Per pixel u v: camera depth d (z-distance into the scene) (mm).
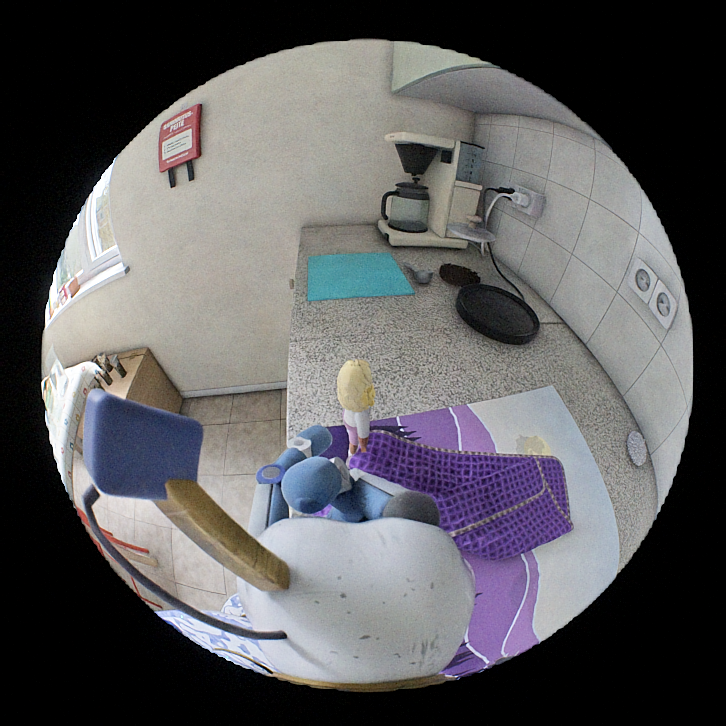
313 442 162
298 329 414
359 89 458
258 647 221
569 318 472
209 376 1252
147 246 668
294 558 50
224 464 1089
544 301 543
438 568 51
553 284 503
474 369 369
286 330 1140
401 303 479
